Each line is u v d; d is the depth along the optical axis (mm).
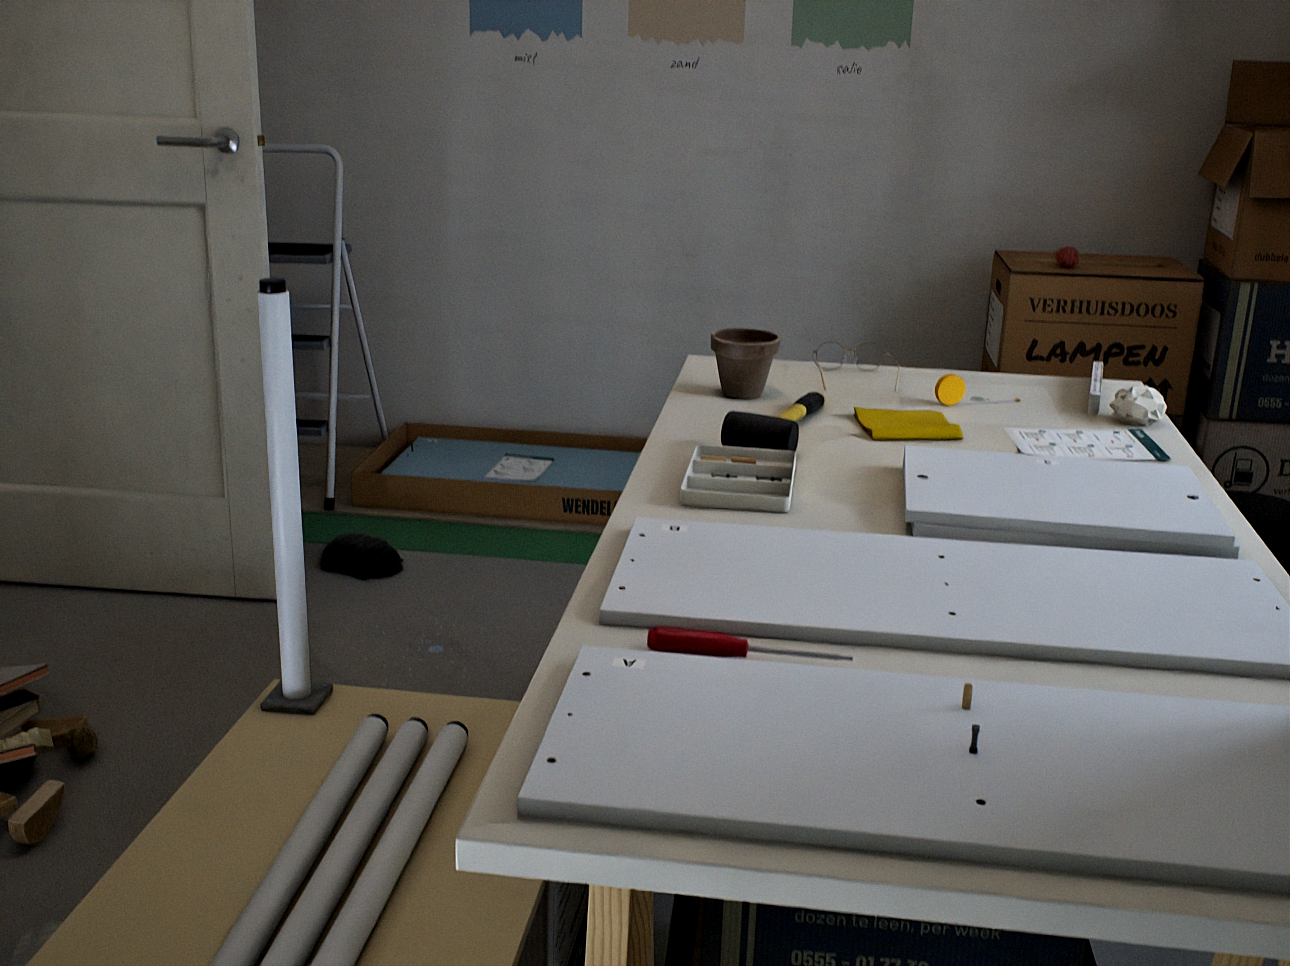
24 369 3175
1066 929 1023
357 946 1474
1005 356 3639
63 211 3046
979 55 3788
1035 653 1396
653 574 1537
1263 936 1002
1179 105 3756
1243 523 1788
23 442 3234
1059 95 3791
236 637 3104
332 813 1706
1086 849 1052
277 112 4113
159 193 2998
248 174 2963
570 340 4206
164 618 3189
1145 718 1251
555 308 4181
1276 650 1393
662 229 4060
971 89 3818
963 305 4006
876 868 1050
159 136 2899
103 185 3005
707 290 4098
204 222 3016
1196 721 1248
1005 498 1758
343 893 1604
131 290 3087
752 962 1826
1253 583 1556
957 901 1029
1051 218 3895
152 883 1613
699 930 1947
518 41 3950
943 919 1035
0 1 2915
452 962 1494
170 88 2935
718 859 1056
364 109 4073
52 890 2219
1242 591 1534
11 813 2361
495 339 4238
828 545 1633
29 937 2108
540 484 3909
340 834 1652
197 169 2972
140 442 3202
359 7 3983
